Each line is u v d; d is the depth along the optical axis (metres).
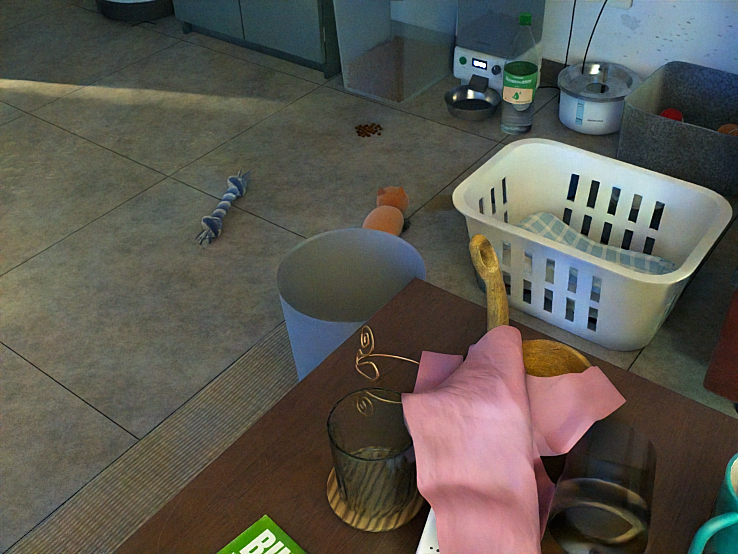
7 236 1.879
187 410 1.437
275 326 1.605
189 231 1.865
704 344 1.519
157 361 1.543
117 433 1.411
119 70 2.546
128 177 2.056
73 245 1.841
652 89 2.064
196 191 1.993
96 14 2.916
